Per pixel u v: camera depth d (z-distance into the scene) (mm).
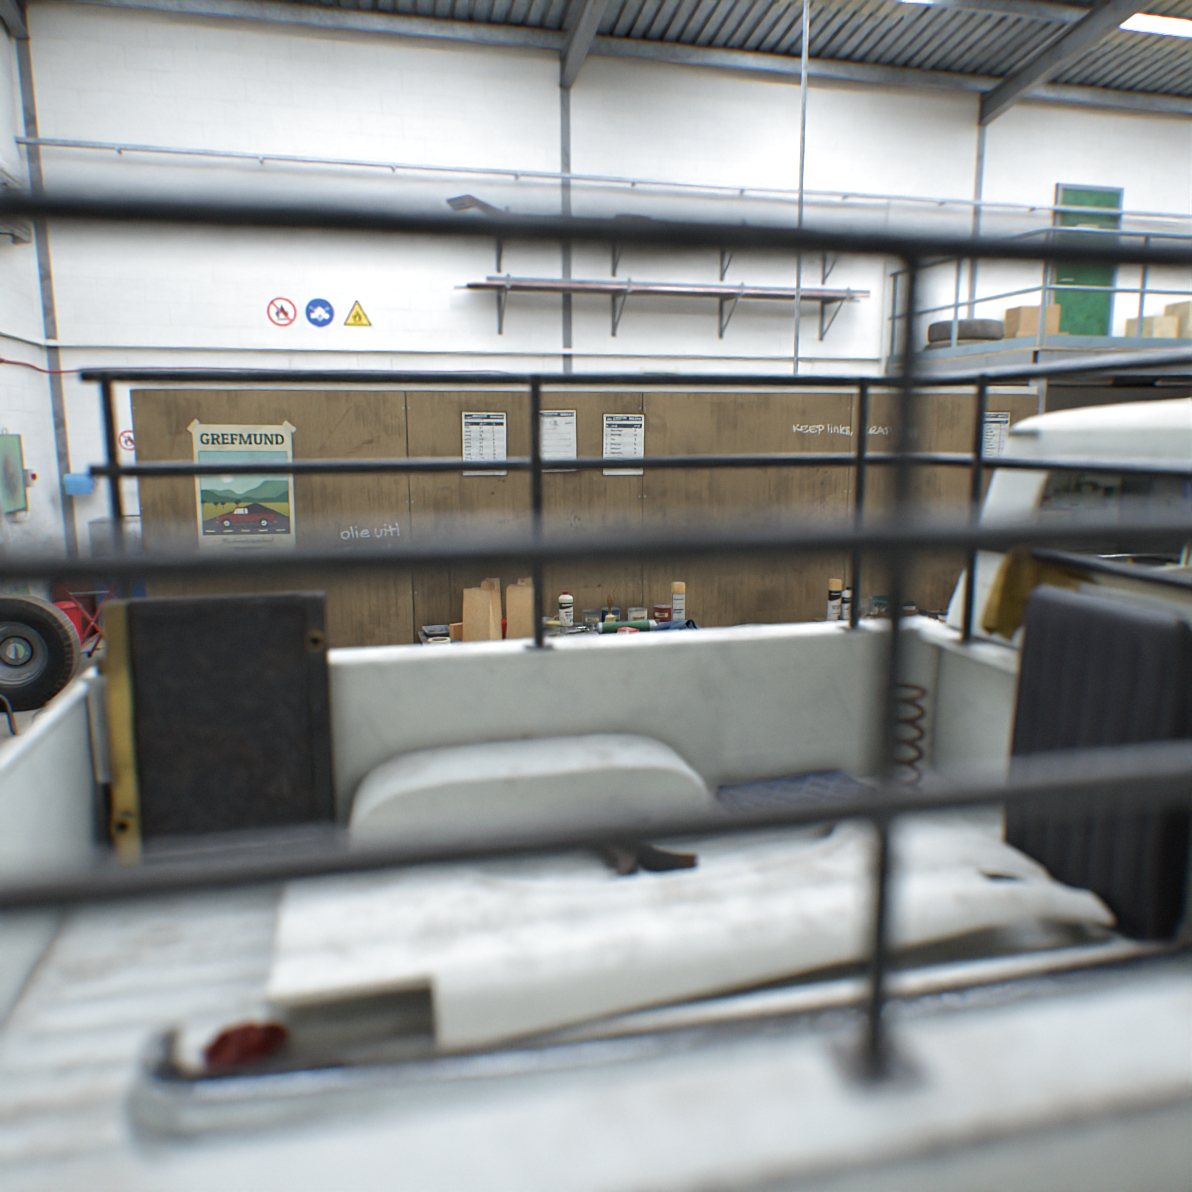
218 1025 1621
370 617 4489
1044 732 2042
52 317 8419
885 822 749
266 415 4226
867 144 10145
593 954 1627
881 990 820
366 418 4340
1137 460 2145
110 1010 1665
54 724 1949
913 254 679
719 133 9713
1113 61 10057
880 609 775
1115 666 1851
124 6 8081
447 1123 773
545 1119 777
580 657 2480
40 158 8207
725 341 10084
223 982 1743
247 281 8788
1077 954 1711
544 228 614
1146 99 10766
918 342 729
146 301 8597
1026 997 1345
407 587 4511
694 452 4778
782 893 1864
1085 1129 770
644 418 4679
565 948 1636
